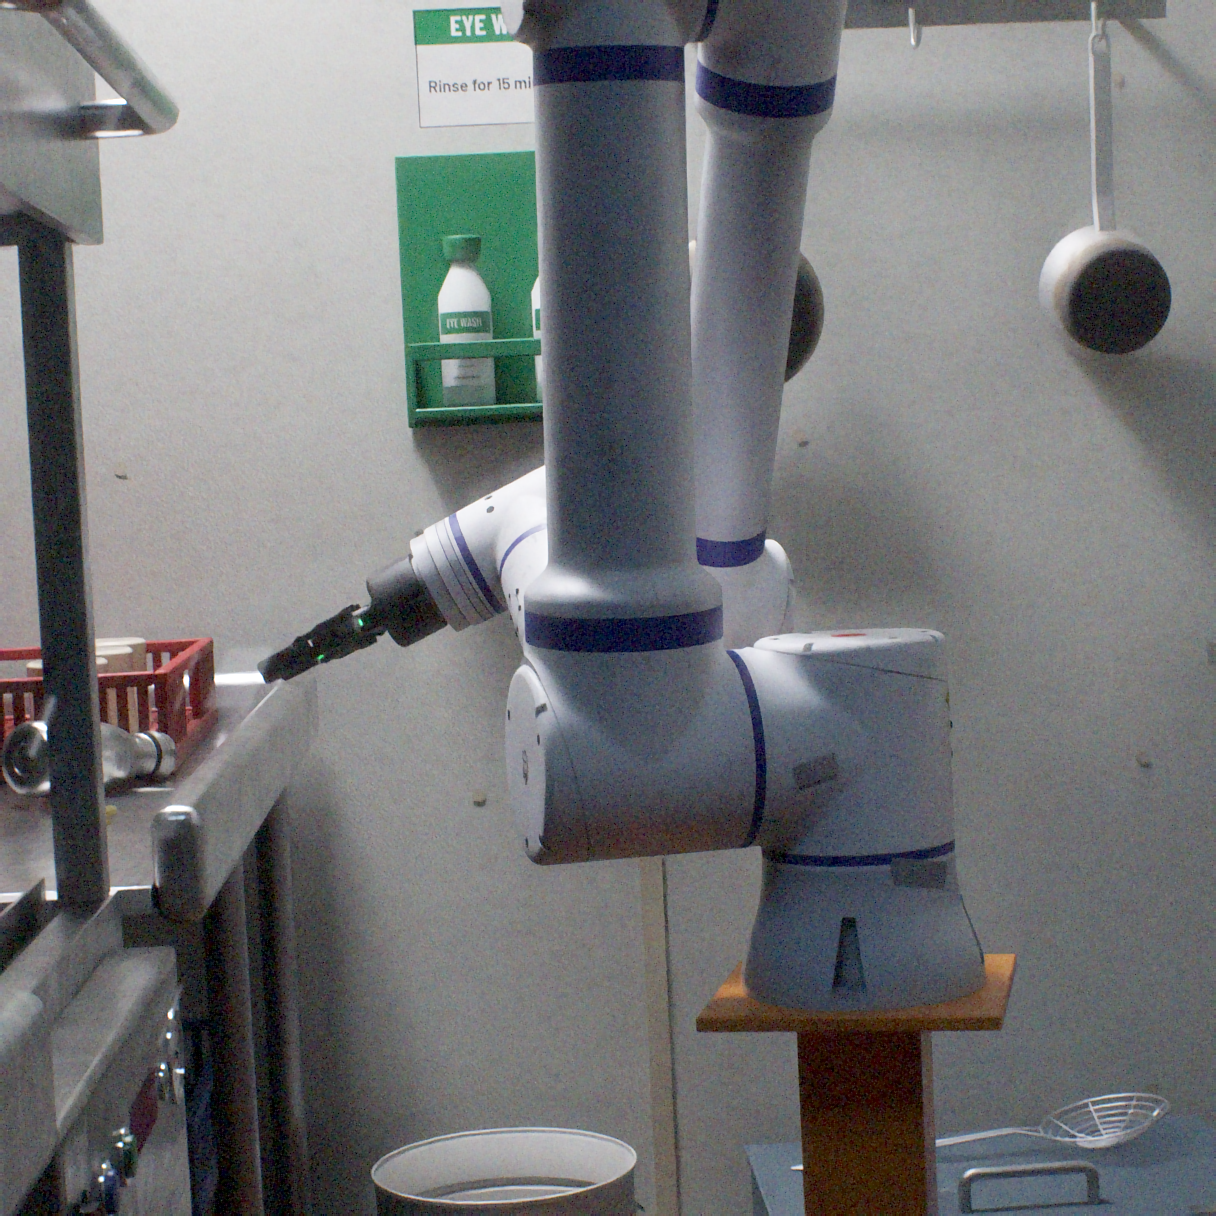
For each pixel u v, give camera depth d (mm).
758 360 2085
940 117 3027
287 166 2988
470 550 2264
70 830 1711
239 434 3000
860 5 2968
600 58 1875
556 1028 3057
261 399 3000
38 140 1491
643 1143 3070
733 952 3064
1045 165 3037
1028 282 3043
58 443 1697
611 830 1939
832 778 1969
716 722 1947
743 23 1920
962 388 3045
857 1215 2026
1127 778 3081
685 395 1941
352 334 3002
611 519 1922
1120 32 3034
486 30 2990
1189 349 3058
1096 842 3082
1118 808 3082
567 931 3052
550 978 3054
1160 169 3045
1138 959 3093
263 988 3035
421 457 3014
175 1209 1629
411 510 3016
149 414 2993
